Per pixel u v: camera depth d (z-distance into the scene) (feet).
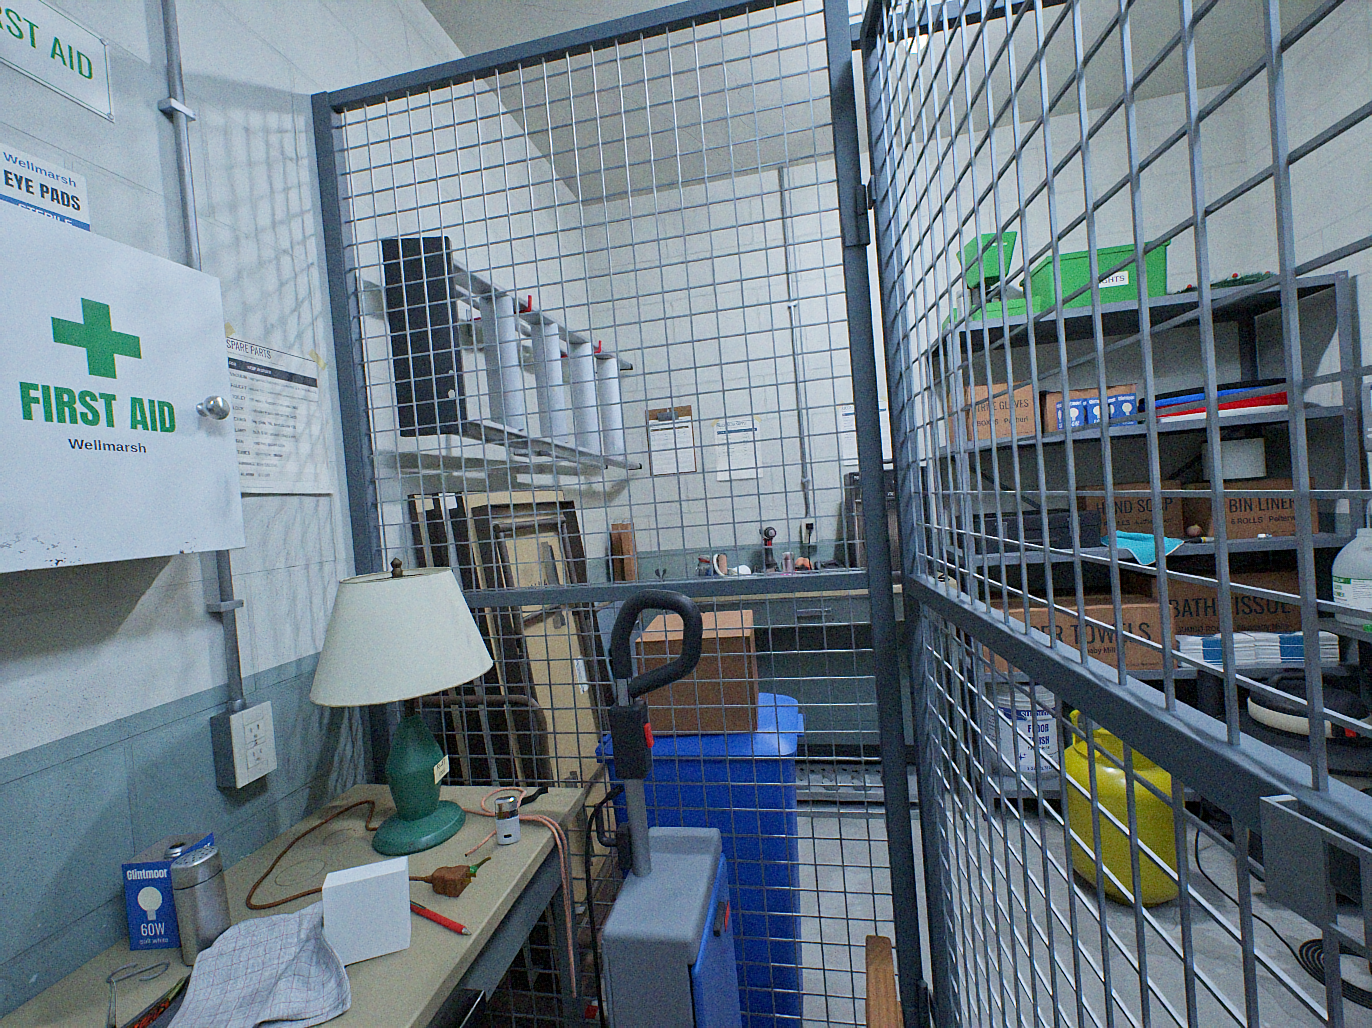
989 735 7.664
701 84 6.924
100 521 2.315
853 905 5.988
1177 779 1.211
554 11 5.740
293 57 3.979
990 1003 2.542
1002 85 7.392
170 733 2.903
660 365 9.359
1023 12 1.609
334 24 4.380
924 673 3.238
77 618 2.573
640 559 9.535
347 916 2.344
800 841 7.150
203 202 3.280
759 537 9.145
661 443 9.380
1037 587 8.392
